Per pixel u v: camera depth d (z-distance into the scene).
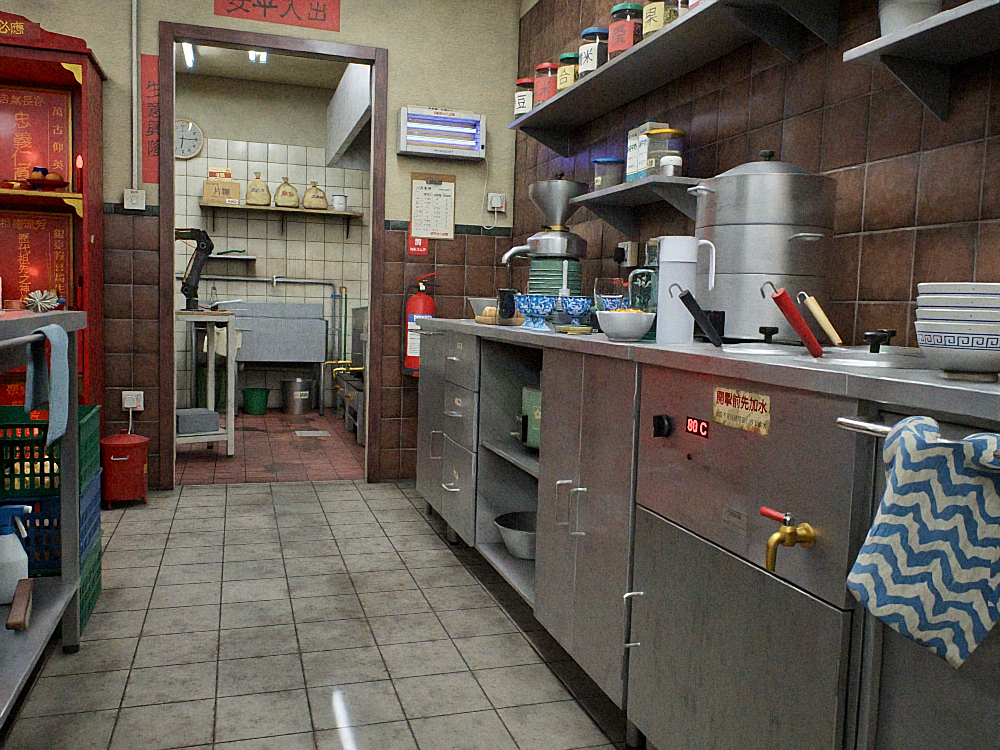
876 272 1.820
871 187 1.836
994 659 0.868
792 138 2.099
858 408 1.035
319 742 1.698
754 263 1.750
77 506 2.063
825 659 1.088
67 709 1.798
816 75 2.013
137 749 1.650
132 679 1.947
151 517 3.354
